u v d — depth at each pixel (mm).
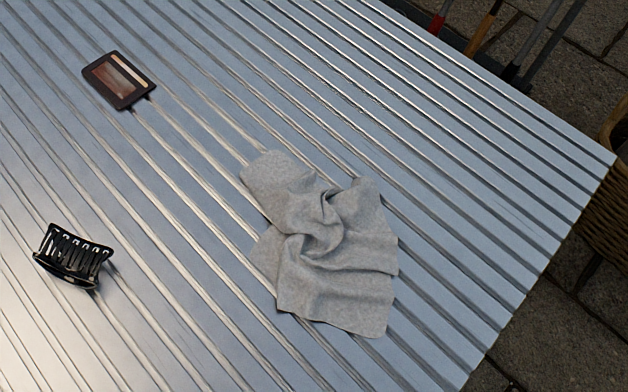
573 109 1792
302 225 718
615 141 1702
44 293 686
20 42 982
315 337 661
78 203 772
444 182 794
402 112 881
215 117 875
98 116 874
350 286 677
